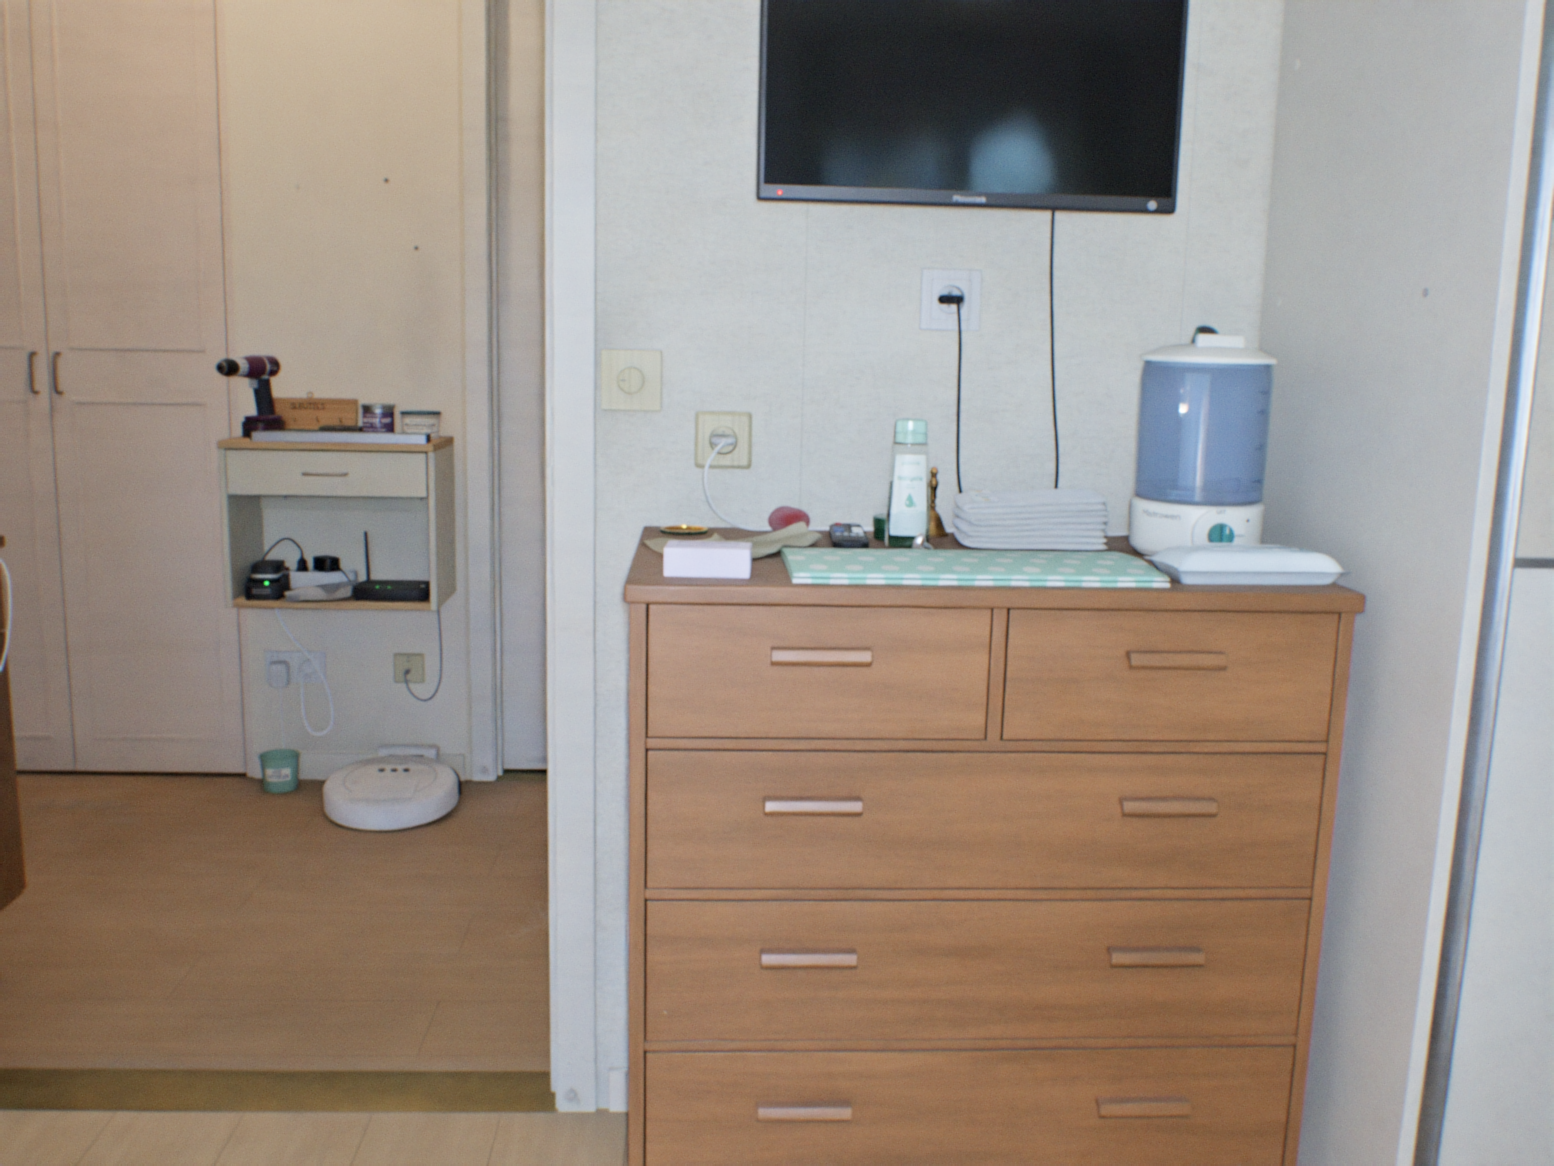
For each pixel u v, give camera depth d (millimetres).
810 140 1765
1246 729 1566
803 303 1915
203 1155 1958
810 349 1927
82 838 3158
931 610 1521
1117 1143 1651
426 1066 2221
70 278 3377
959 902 1584
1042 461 1973
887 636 1523
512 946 2669
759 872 1564
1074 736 1556
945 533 1907
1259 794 1581
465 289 3423
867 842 1565
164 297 3398
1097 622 1534
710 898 1569
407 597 3319
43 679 3550
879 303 1921
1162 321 1947
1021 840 1575
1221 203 1922
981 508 1789
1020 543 1800
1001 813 1567
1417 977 1488
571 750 1999
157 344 3417
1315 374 1766
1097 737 1558
